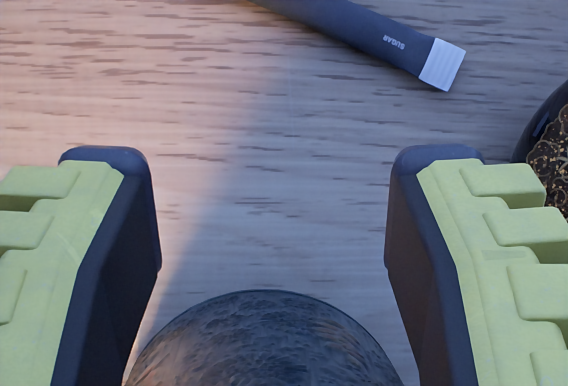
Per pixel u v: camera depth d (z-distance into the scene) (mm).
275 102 198
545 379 73
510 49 204
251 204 201
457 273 89
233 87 195
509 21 203
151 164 195
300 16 189
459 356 78
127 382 180
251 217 201
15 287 80
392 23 193
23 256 85
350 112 201
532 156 184
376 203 205
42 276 83
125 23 189
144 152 194
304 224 203
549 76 207
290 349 152
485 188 100
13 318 77
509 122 207
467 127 206
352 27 191
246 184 200
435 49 196
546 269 87
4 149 189
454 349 79
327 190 203
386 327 211
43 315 78
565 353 76
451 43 202
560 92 184
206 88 194
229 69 195
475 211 97
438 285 88
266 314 178
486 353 78
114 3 188
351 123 201
